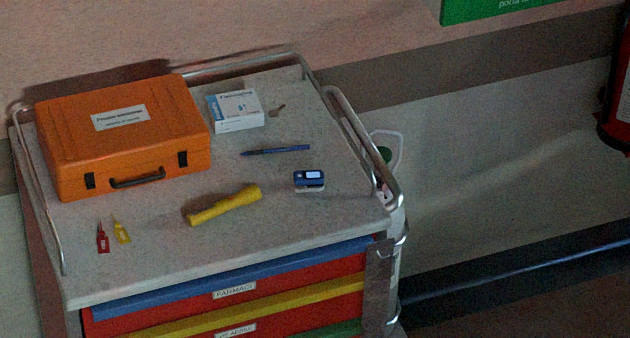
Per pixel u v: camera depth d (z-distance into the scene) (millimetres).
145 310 2565
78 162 2584
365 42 3071
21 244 3099
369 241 2631
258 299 2662
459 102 3311
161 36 2851
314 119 2841
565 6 3226
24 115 2859
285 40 2981
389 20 3053
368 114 3225
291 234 2594
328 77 3099
